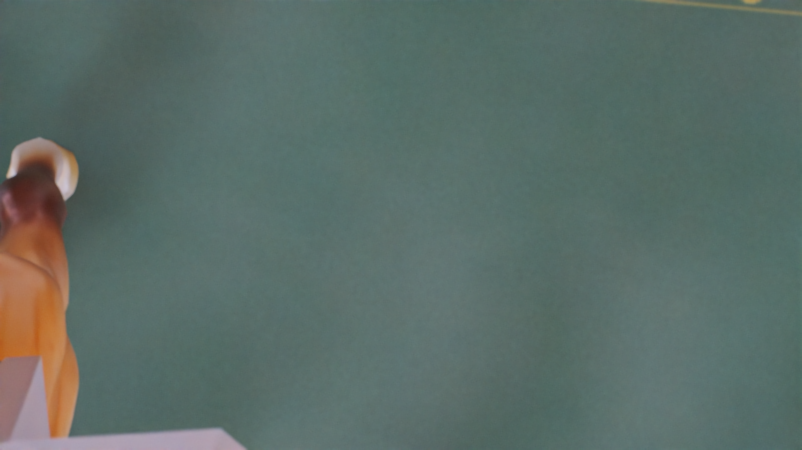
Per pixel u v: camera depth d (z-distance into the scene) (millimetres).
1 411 199
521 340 348
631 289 350
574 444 348
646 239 350
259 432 344
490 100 348
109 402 342
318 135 345
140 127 342
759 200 352
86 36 342
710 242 351
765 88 352
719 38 351
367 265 346
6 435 188
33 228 282
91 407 341
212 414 343
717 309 351
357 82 346
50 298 247
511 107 348
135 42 342
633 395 349
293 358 344
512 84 348
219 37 344
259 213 344
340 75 345
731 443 351
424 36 347
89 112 342
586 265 349
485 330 347
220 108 344
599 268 349
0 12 340
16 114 341
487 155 347
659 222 350
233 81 344
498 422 347
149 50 343
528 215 348
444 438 346
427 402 346
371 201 346
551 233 348
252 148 344
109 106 342
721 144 351
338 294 345
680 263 350
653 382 350
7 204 290
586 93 349
